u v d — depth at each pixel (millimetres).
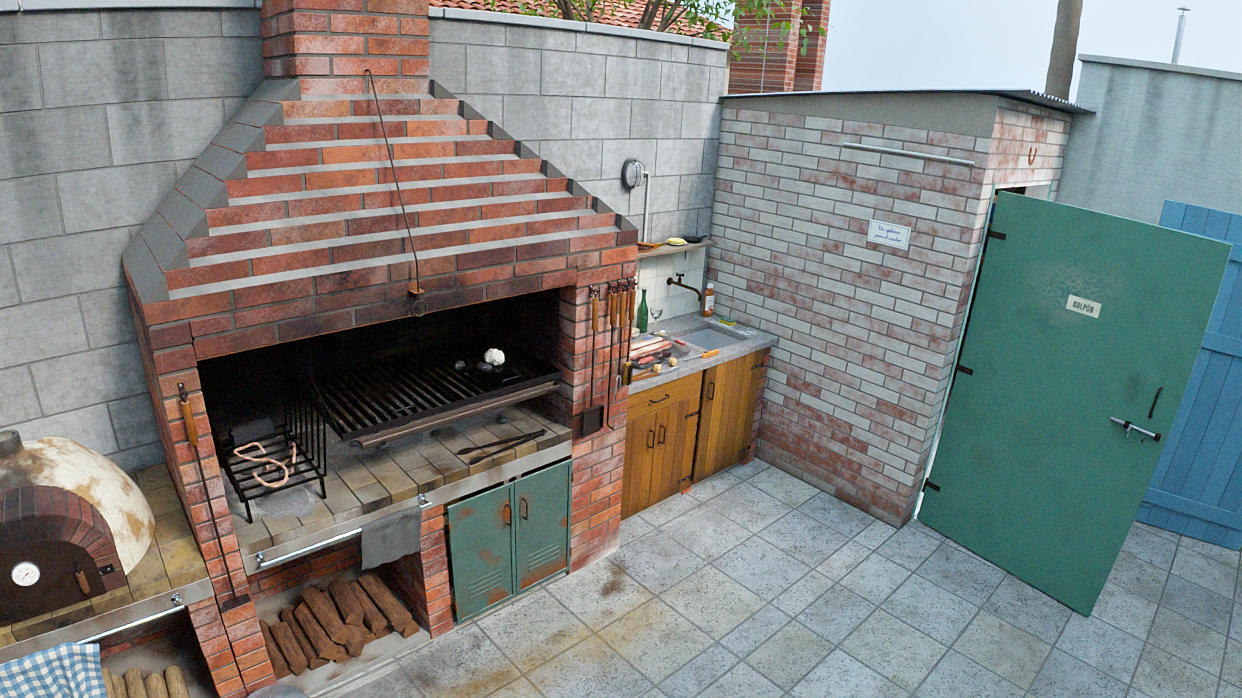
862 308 3718
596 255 2806
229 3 2177
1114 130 3709
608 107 3531
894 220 3455
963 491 3621
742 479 4298
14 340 2044
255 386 2670
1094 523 3013
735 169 4164
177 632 2709
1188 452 3622
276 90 2152
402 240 2245
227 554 2106
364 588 2950
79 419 2276
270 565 2222
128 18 1986
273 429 2615
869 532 3803
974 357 3442
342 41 2136
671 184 4039
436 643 2876
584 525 3320
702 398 3870
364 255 2166
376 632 2807
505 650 2871
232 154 2015
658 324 4291
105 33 1953
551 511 3115
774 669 2833
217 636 2159
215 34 2199
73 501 1792
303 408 2848
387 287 2221
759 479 4305
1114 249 2749
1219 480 3543
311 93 2128
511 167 2575
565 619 3072
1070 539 3128
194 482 1962
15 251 1969
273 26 2180
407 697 2586
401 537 2506
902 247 3450
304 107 2092
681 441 3847
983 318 3361
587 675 2767
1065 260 2950
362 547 2388
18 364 2074
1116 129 3699
